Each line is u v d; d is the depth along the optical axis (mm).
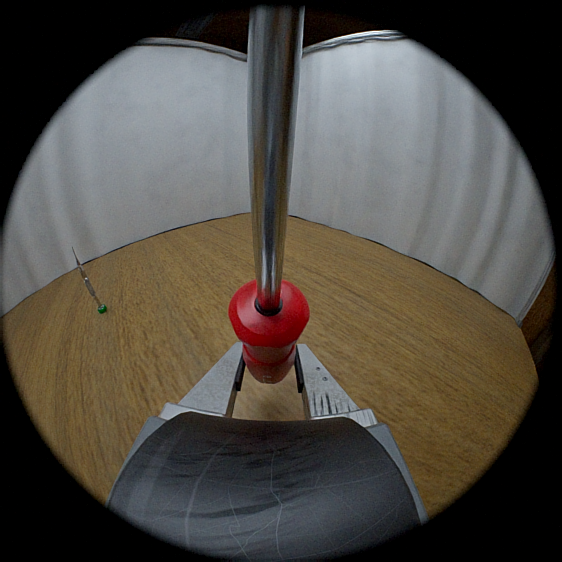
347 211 612
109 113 199
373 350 195
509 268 199
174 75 251
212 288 297
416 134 283
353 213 588
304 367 81
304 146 604
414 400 129
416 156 324
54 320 164
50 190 173
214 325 226
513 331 161
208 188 665
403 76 174
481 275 300
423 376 152
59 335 144
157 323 217
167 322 222
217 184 675
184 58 207
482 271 293
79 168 230
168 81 258
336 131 469
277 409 139
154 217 556
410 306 269
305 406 64
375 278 349
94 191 323
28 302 167
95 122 182
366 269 382
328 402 59
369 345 203
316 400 60
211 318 237
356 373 170
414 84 170
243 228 610
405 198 420
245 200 826
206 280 318
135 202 464
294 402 145
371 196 510
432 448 75
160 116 346
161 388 140
